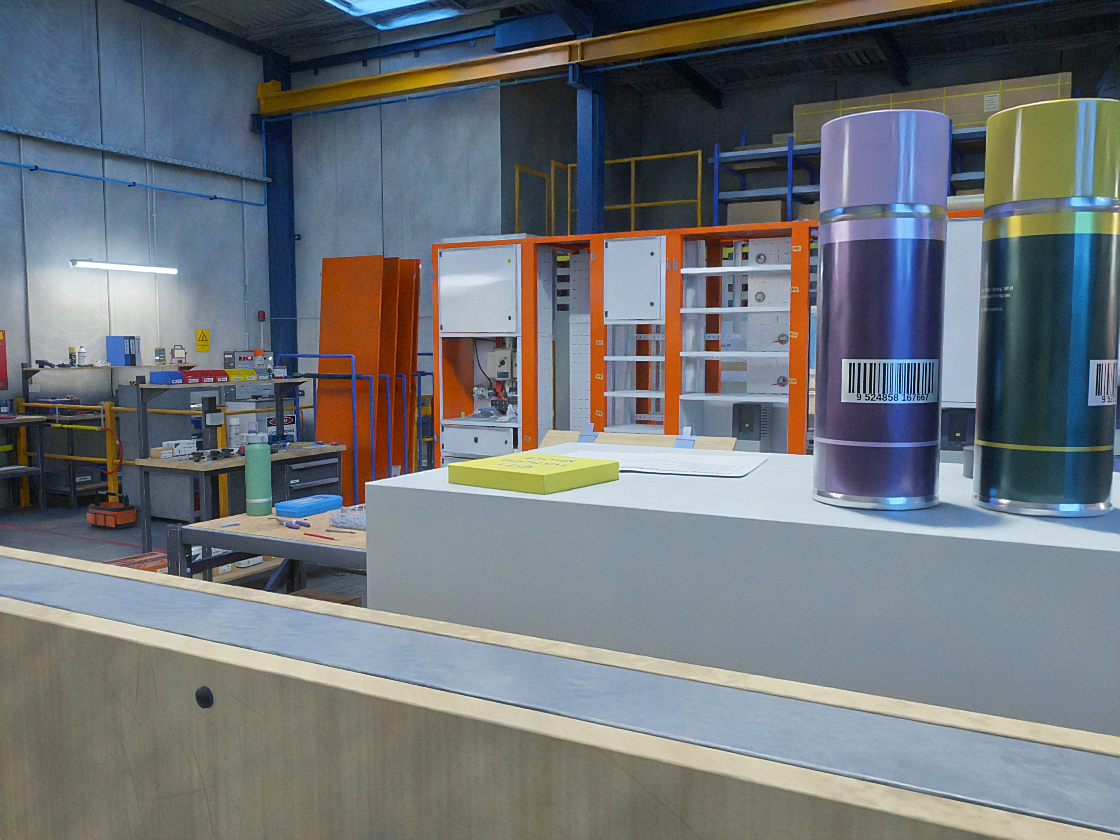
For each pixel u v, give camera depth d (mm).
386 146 11450
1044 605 411
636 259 4604
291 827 429
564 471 556
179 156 10867
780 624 469
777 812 317
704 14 9368
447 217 11103
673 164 13813
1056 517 469
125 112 10239
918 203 476
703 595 487
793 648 466
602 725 366
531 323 4902
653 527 498
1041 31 11190
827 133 498
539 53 9852
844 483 497
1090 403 463
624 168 13547
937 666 434
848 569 450
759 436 4486
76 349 9849
